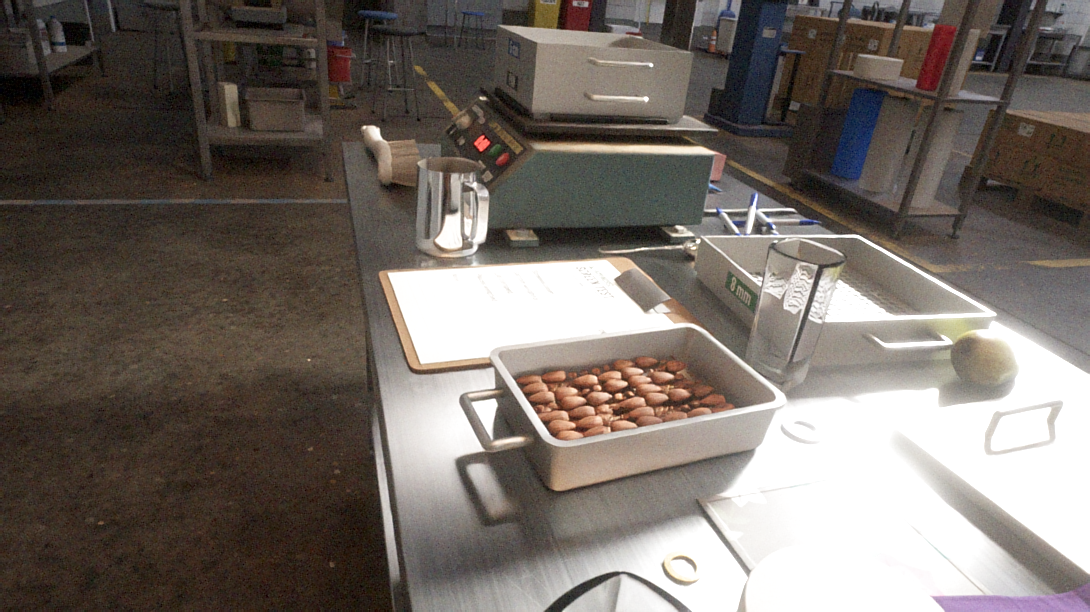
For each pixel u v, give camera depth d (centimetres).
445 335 68.9
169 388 185.3
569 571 43.9
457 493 49.3
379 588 133.4
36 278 234.6
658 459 52.4
